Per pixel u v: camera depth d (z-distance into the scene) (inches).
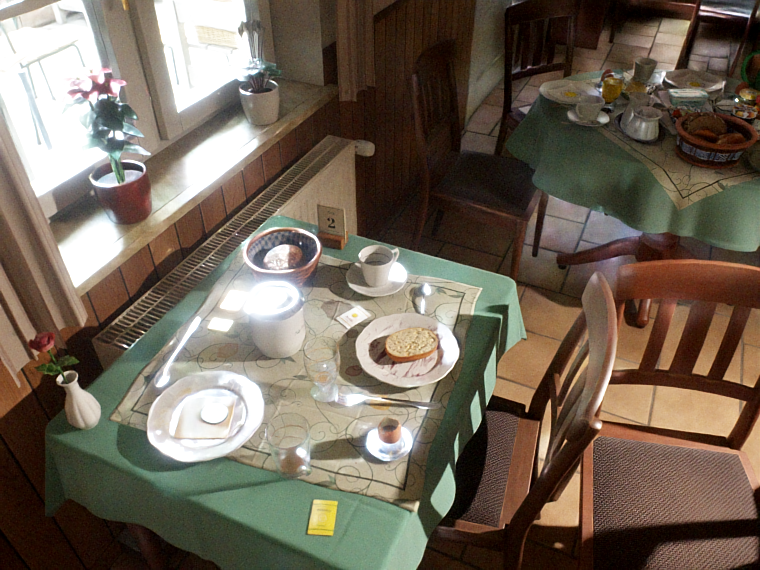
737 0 165.00
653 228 77.42
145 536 55.47
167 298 57.77
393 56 99.07
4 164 39.24
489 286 57.75
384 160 107.67
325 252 61.54
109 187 53.89
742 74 89.10
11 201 40.97
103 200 54.90
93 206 59.41
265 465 42.91
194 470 42.60
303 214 74.51
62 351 52.74
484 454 56.63
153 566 59.02
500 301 56.16
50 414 53.45
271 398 47.42
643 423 82.64
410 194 125.55
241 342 51.94
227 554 42.17
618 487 54.21
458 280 58.38
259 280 56.90
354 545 38.63
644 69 91.94
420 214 95.60
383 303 55.80
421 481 42.05
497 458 56.46
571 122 82.03
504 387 87.11
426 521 44.53
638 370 56.78
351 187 85.45
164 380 48.57
